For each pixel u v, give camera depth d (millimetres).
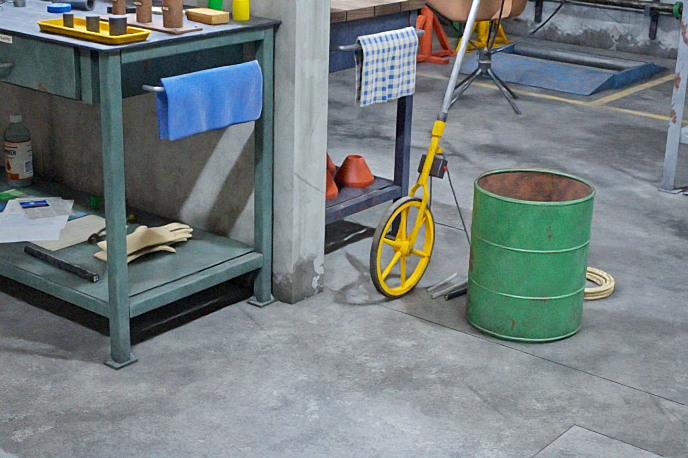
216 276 3317
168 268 3318
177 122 2944
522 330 3300
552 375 3125
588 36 7848
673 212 4493
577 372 3147
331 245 4034
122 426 2798
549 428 2849
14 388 2967
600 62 7045
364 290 3655
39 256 3342
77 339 3254
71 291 3158
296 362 3156
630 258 3996
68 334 3283
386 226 3454
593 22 7801
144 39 2916
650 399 3010
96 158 3938
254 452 2701
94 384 3000
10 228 3592
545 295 3264
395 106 6040
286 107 3348
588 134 5602
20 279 3295
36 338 3252
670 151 4696
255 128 3355
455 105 6101
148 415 2853
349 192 3947
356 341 3294
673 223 4367
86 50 2886
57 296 3203
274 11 3289
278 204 3460
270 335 3316
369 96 3601
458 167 4998
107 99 2865
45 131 4077
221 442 2740
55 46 2928
